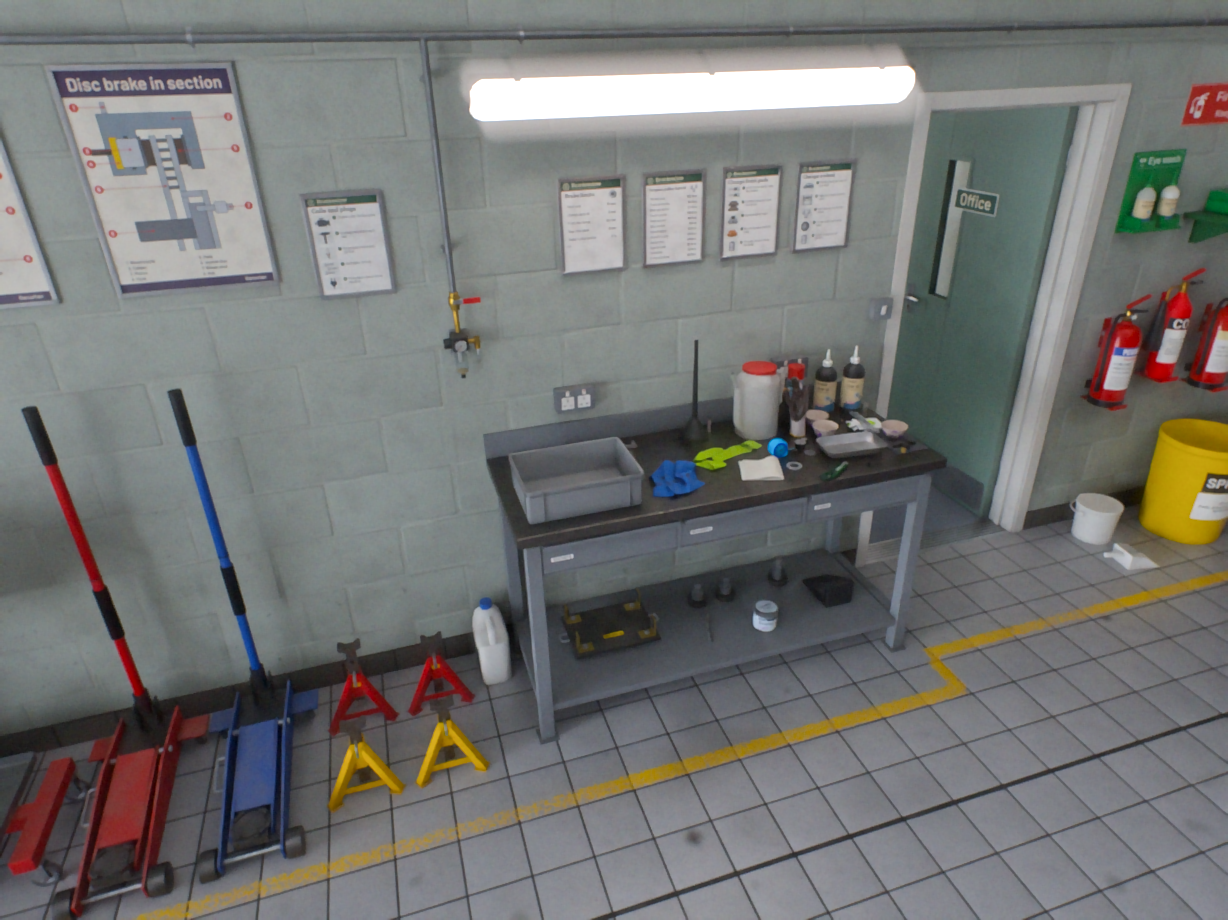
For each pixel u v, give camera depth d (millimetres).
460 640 3259
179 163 2254
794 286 3055
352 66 2290
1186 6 3073
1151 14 3040
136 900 2366
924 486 2932
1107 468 4085
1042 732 2868
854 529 3708
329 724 2973
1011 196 3634
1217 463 3709
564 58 2458
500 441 2924
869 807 2597
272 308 2499
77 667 2801
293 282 2485
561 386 2925
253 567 2847
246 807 2521
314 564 2917
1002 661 3203
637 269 2824
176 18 2120
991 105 2976
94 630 2763
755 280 2991
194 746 2893
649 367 3007
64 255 2267
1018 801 2609
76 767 2820
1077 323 3596
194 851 2507
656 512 2569
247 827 2447
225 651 2955
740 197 2825
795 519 2805
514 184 2569
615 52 2498
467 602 3200
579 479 2774
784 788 2670
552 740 2871
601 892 2352
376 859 2465
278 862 2465
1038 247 3542
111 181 2222
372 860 2463
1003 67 2940
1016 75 2970
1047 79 3018
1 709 2781
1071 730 2874
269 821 2471
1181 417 4097
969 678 3120
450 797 2666
